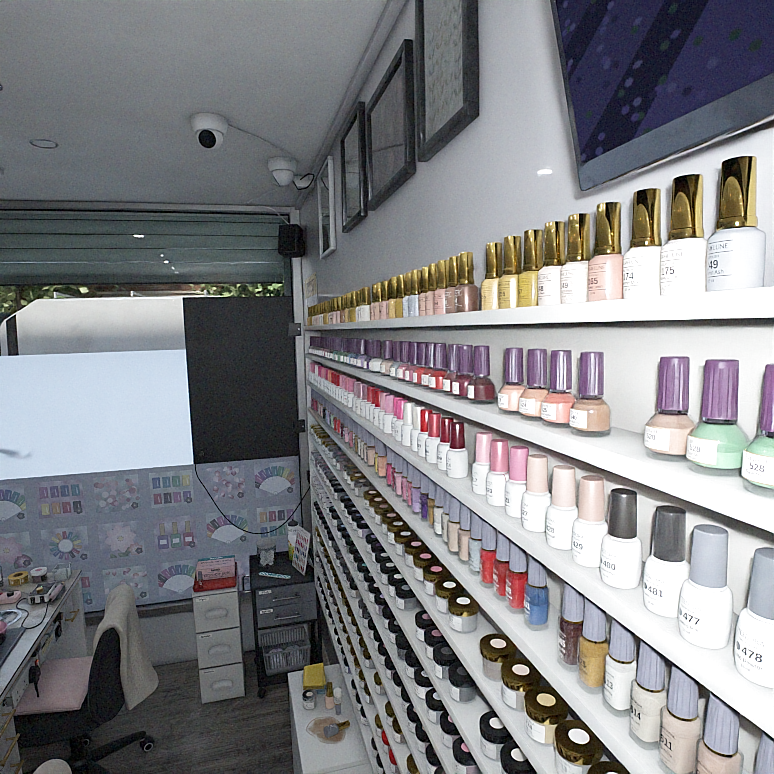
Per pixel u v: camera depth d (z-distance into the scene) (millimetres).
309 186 2230
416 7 896
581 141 377
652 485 360
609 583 424
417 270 869
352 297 1329
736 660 312
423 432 870
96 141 1733
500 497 619
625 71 323
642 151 328
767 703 284
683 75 286
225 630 2520
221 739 2314
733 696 302
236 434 2792
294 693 1689
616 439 442
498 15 667
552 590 616
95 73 1276
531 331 631
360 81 1337
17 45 1130
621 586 418
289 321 2803
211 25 1094
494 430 739
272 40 1162
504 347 698
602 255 416
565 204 558
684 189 338
